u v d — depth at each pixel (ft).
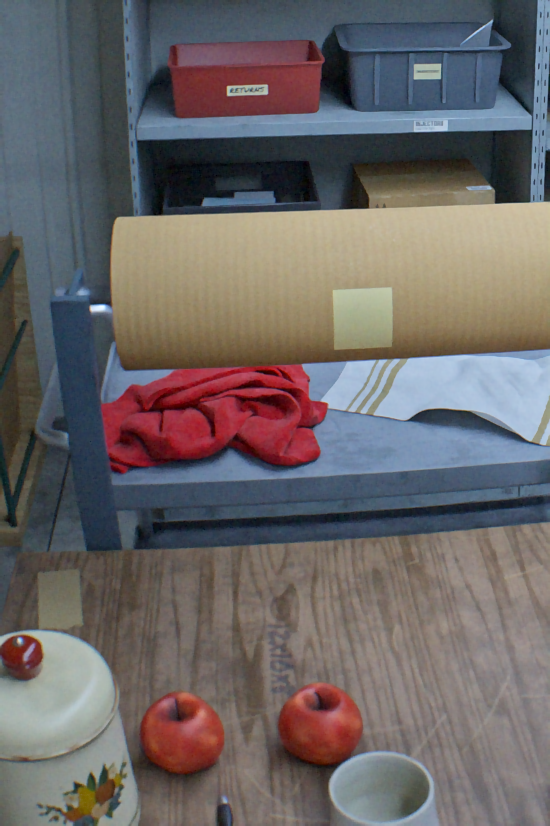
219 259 3.737
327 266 3.809
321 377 5.655
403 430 5.197
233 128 8.098
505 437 5.183
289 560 3.915
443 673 3.392
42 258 9.563
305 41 9.096
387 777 2.776
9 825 2.364
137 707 3.101
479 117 8.530
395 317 3.861
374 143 9.873
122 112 9.406
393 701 3.250
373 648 3.487
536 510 6.603
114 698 2.529
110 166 9.503
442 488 4.801
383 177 9.212
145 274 3.660
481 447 5.086
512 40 9.326
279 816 2.751
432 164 9.616
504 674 3.403
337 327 3.821
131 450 4.739
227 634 3.487
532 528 4.208
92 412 3.720
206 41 9.281
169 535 6.089
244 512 8.986
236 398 5.042
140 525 6.007
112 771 2.474
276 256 3.786
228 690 3.227
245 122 8.135
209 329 3.714
